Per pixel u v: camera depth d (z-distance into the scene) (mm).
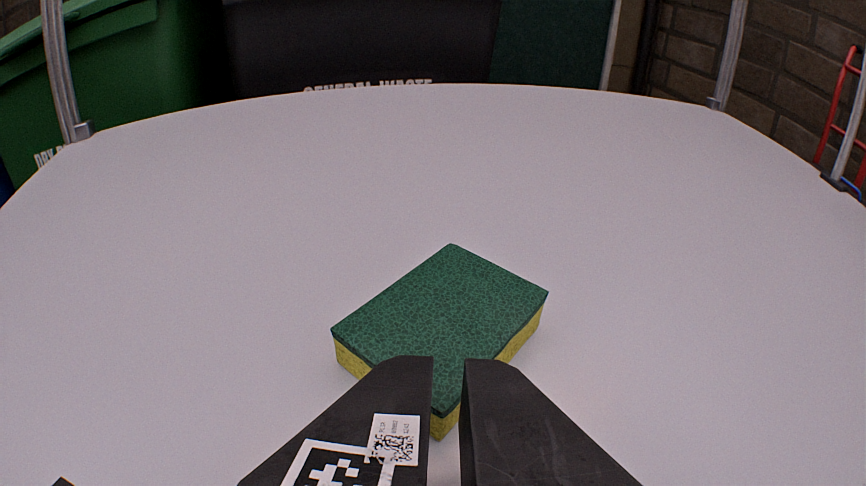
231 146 358
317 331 173
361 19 627
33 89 409
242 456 119
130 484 97
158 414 126
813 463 99
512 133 404
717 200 315
